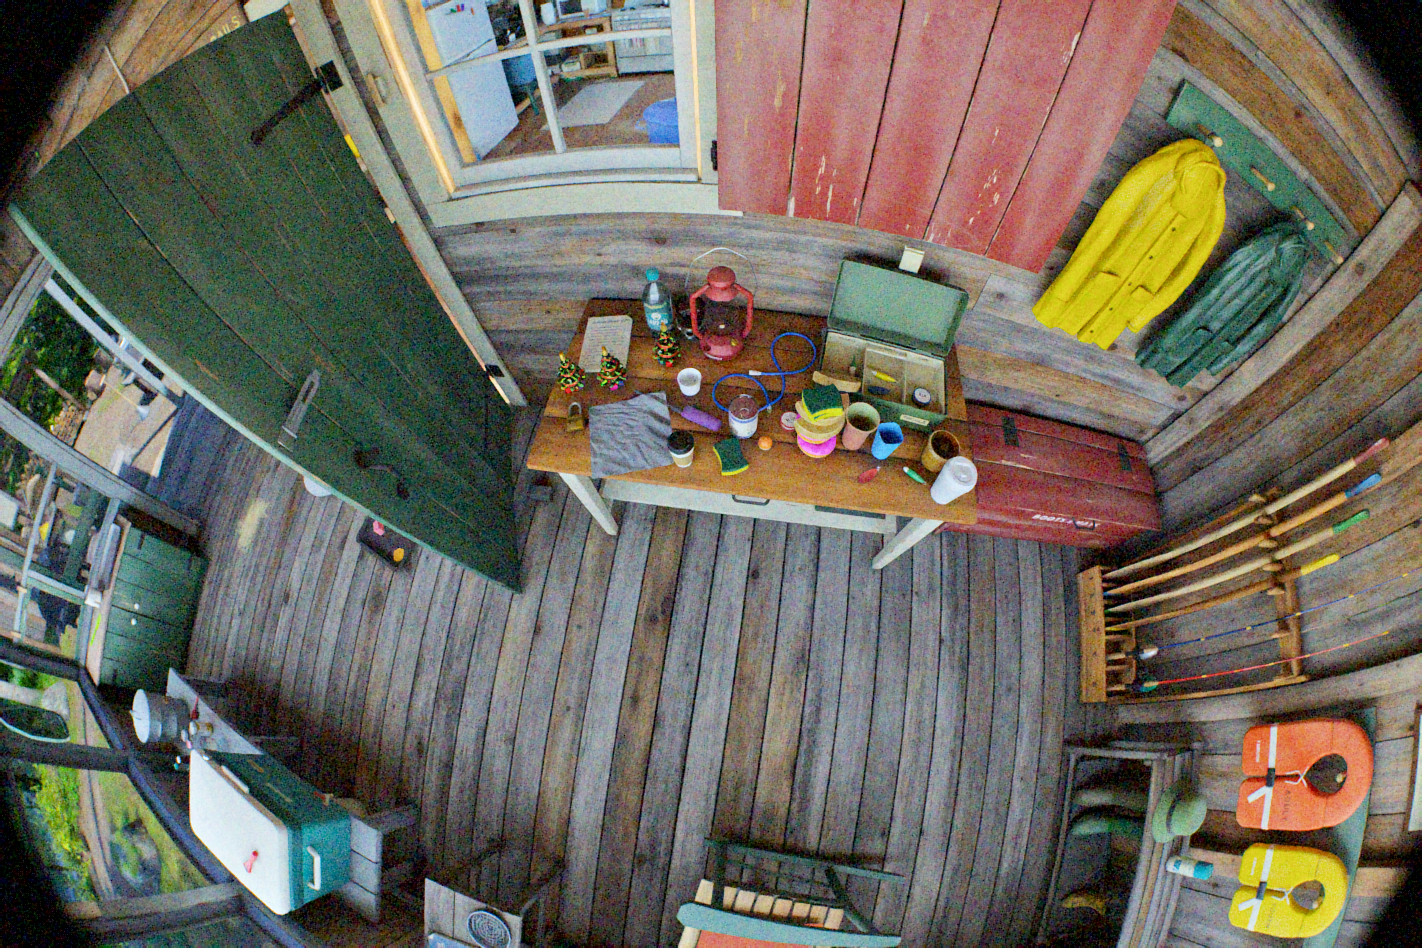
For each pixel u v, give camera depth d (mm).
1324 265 455
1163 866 765
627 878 1351
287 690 1555
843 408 1079
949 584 1797
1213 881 600
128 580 1113
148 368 2496
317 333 742
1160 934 632
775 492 1165
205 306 403
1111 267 826
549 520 1925
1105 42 361
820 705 1625
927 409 1187
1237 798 689
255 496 1988
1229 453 1095
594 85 4077
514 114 3488
